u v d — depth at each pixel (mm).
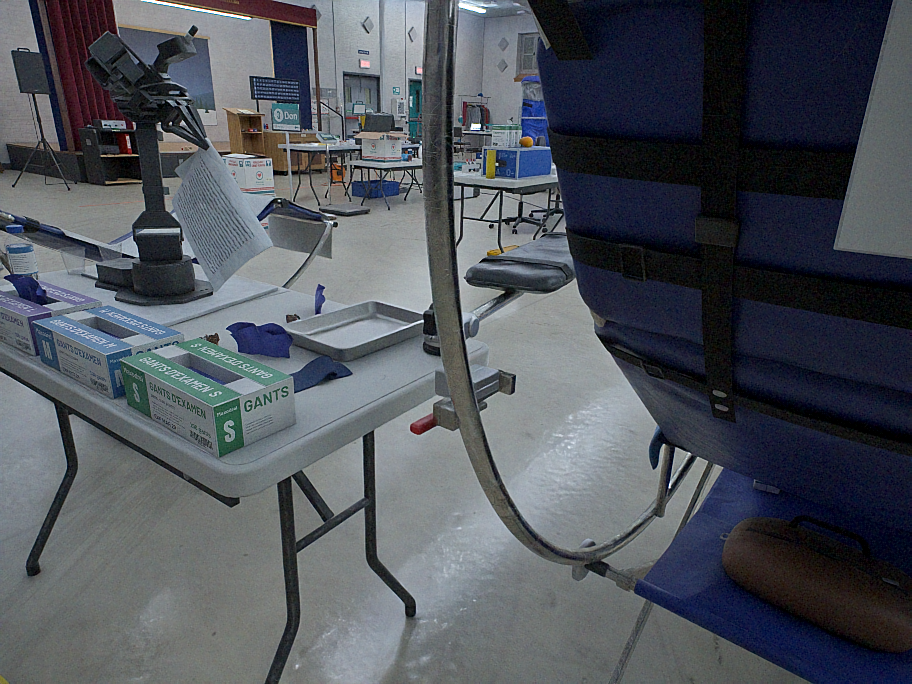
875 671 953
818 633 1020
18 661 1377
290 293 1517
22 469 2076
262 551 1718
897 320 480
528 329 3574
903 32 311
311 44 14981
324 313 1263
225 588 1585
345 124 16389
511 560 1710
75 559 1676
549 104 541
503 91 20545
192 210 1148
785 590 1040
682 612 1038
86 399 961
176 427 846
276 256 5159
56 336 1005
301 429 872
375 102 17444
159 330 1022
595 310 698
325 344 1098
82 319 1066
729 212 492
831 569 1036
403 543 1764
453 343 586
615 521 1890
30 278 1150
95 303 1159
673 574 1135
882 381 542
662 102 474
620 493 2032
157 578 1614
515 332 3518
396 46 17300
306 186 9955
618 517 1910
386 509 1911
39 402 2535
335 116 16068
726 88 431
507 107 20613
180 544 1739
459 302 572
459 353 594
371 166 7568
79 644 1419
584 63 492
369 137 7466
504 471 2135
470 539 1788
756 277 525
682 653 1437
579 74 502
